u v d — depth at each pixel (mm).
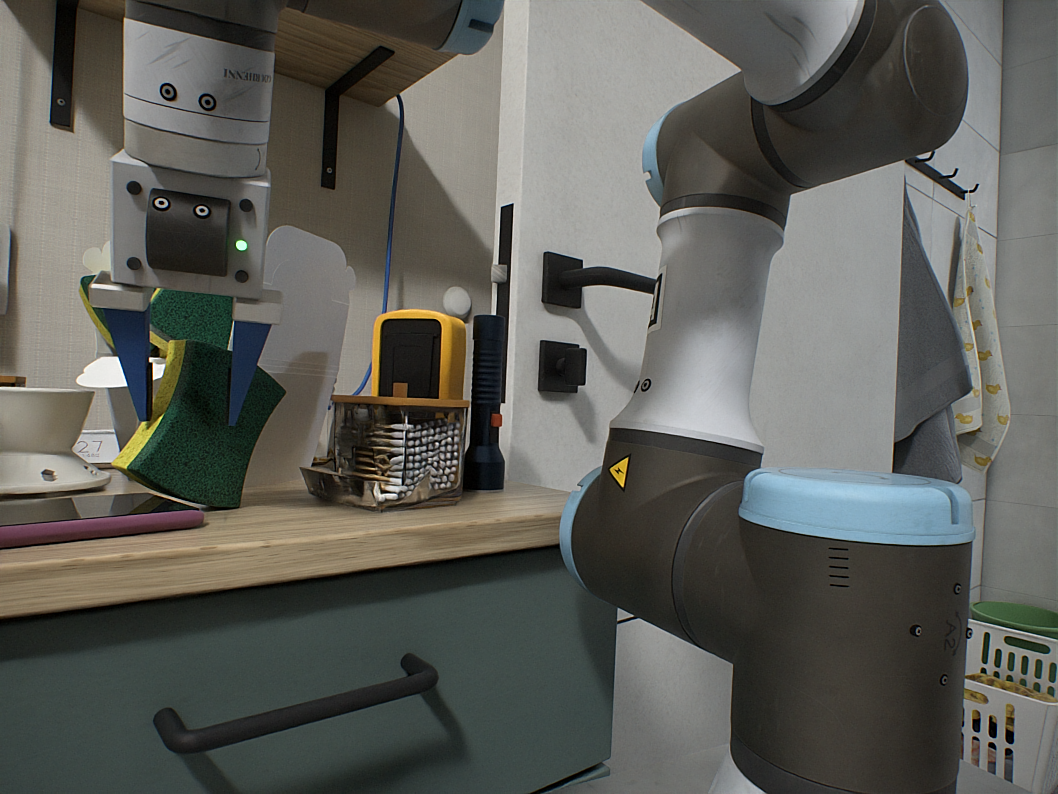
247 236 327
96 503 347
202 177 309
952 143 2021
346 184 793
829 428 1136
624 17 758
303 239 500
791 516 260
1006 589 2259
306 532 348
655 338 388
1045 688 1883
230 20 282
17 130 592
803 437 1075
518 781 447
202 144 298
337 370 577
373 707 376
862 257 1204
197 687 317
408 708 391
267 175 338
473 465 527
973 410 1958
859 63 286
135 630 299
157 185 305
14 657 271
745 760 277
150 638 303
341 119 786
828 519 250
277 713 309
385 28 322
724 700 945
